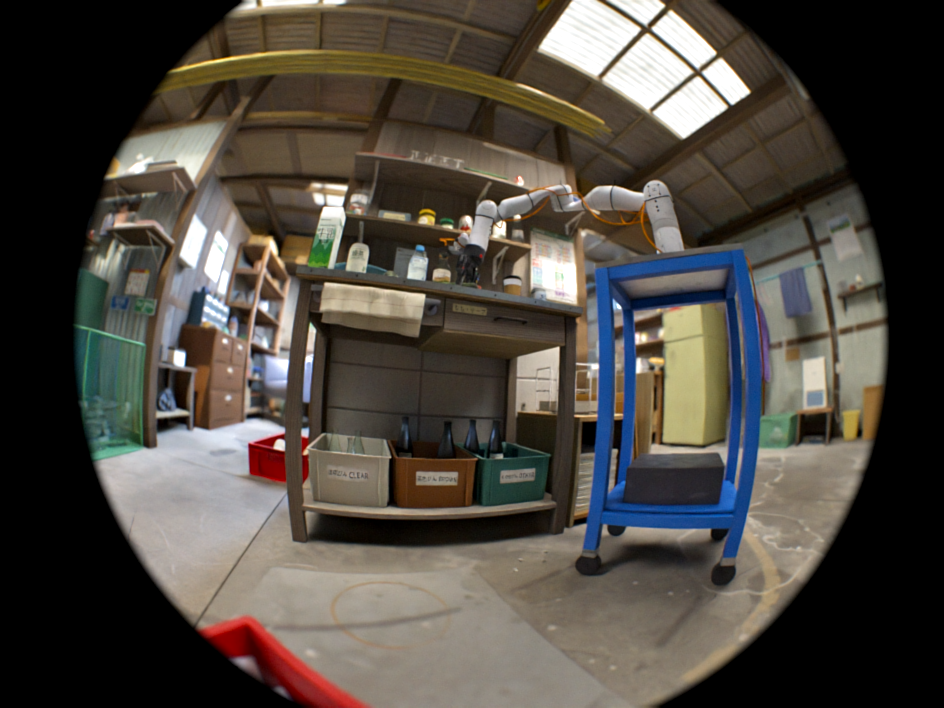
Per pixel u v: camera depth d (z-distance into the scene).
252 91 1.254
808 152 1.250
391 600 0.508
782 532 0.499
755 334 0.513
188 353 1.677
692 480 0.588
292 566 0.535
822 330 1.526
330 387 1.274
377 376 1.356
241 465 1.205
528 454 1.190
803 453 1.215
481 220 1.107
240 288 2.872
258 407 3.091
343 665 0.257
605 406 0.729
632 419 0.948
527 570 0.704
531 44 1.273
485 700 0.223
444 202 1.606
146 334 0.910
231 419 2.126
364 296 0.792
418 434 1.378
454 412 1.448
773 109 1.130
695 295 0.875
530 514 1.192
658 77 1.431
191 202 1.078
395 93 1.625
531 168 1.862
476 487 1.008
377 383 1.351
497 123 2.317
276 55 0.985
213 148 1.140
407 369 1.411
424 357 1.443
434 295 0.956
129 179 0.735
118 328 0.823
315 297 0.824
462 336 1.015
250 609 0.306
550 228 1.817
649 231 2.712
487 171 1.739
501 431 1.509
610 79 1.602
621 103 1.801
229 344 2.073
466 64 1.692
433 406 1.420
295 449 0.737
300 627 0.320
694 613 0.347
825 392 1.292
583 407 1.217
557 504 0.977
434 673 0.284
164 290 0.996
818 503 0.533
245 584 0.377
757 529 0.599
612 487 1.142
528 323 1.047
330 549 0.694
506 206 1.129
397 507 0.865
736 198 2.323
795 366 1.815
